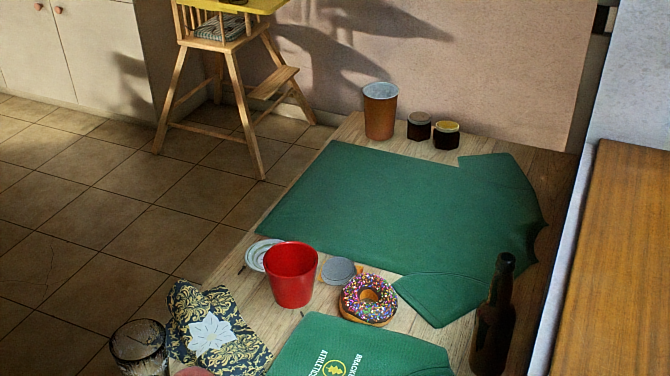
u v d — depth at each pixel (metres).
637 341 0.706
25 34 3.147
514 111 2.786
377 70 2.952
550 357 0.713
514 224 1.322
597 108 1.035
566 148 1.639
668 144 1.020
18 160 2.999
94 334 2.128
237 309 1.135
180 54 2.773
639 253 0.823
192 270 2.374
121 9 2.807
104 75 3.078
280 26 3.036
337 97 3.126
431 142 1.597
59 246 2.494
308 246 1.147
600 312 0.742
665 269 0.799
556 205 1.382
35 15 3.046
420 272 1.211
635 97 1.000
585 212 0.895
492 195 1.406
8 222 2.621
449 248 1.266
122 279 2.340
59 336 2.123
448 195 1.408
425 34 2.759
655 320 0.731
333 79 3.078
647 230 0.860
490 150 1.564
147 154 3.027
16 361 2.041
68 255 2.451
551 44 2.563
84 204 2.714
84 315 2.198
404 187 1.435
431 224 1.327
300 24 2.986
